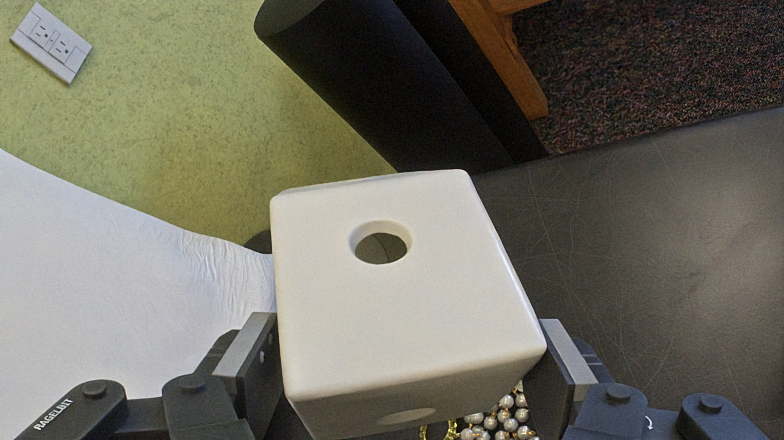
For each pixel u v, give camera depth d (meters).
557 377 0.112
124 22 0.689
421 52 0.672
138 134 0.695
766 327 0.317
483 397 0.147
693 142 0.415
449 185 0.157
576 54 1.558
